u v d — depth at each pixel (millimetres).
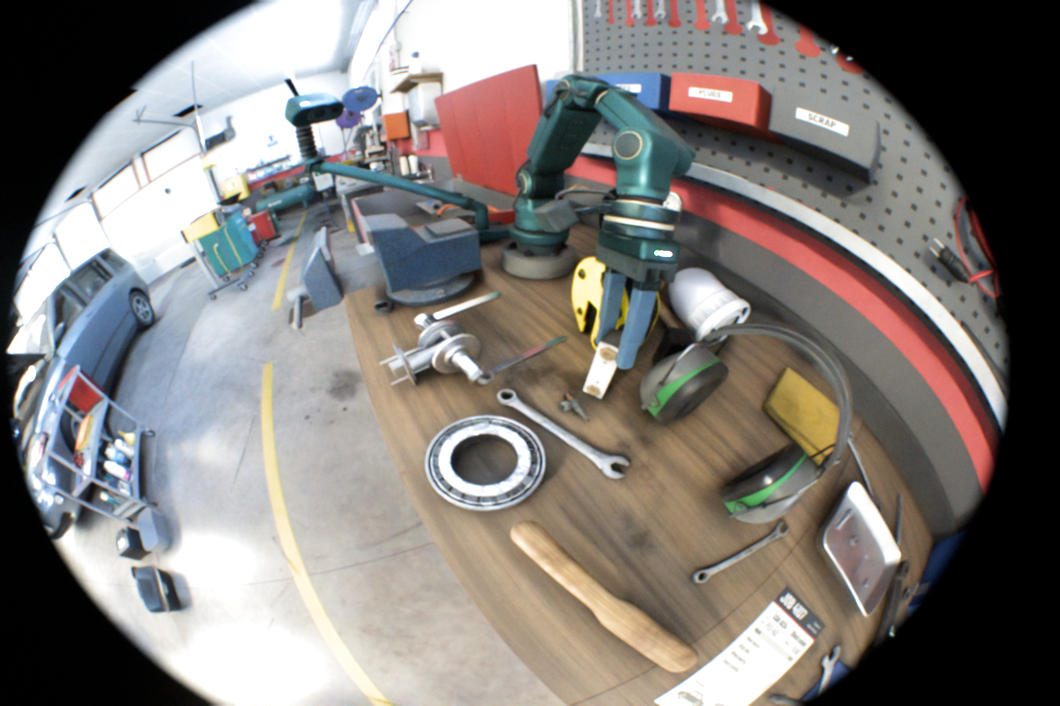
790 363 400
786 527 212
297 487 1064
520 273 562
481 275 580
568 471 301
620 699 95
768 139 224
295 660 418
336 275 427
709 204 464
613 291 290
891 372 235
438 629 671
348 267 438
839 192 193
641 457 307
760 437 308
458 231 465
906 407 205
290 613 611
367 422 1330
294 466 1138
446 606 750
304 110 220
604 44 285
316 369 1576
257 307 2136
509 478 274
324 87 3017
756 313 476
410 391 380
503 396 373
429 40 704
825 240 268
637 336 267
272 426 1288
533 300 515
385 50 1145
